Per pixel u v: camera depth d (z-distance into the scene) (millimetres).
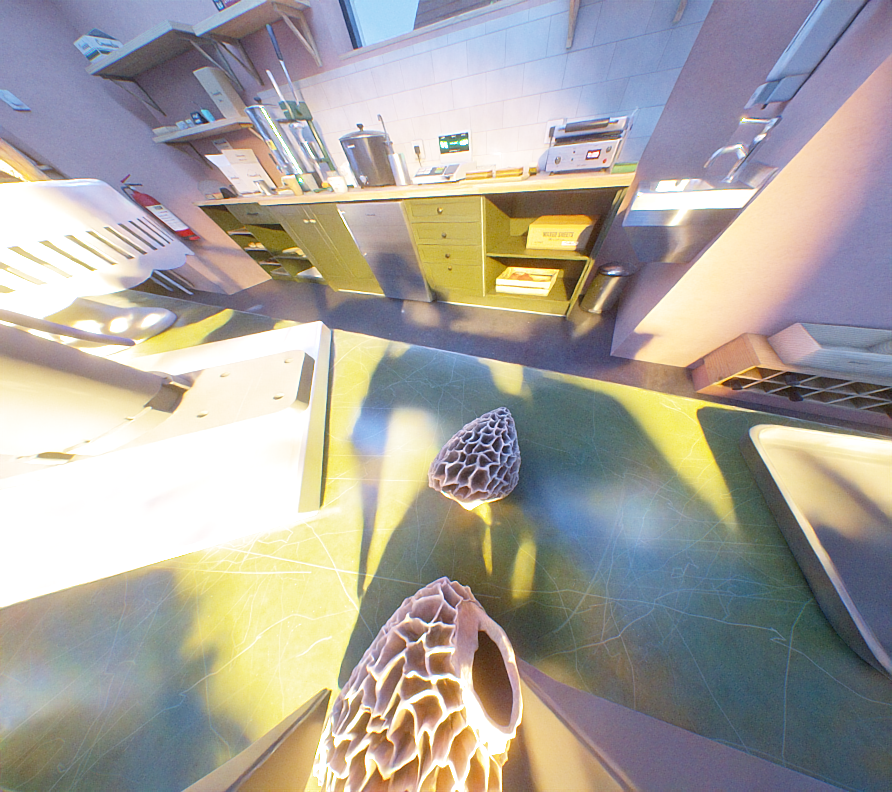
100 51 1339
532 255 1307
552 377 139
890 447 85
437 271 1635
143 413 102
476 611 57
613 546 80
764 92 645
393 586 77
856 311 743
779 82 625
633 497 90
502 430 88
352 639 69
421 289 1812
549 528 85
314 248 1865
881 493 82
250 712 61
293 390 116
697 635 64
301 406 115
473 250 1381
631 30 828
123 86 1538
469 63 1017
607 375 1215
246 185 1697
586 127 839
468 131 1169
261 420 109
